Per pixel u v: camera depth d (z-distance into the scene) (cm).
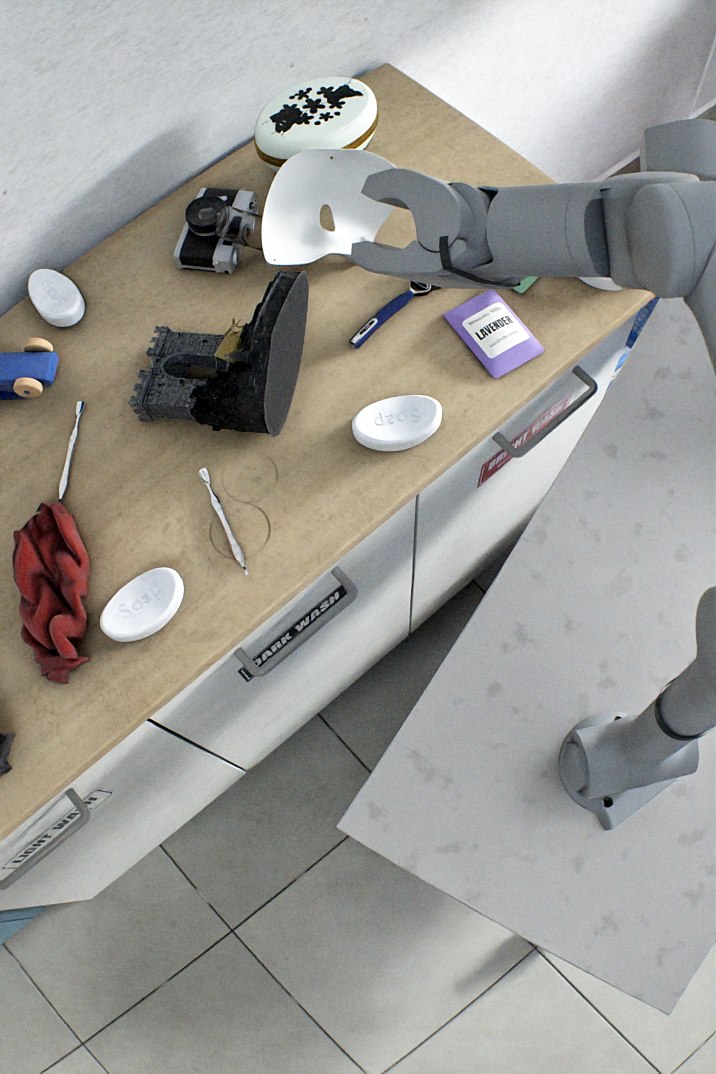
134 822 128.9
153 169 105.0
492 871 86.0
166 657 89.2
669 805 87.1
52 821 99.2
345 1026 152.3
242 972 156.4
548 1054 148.4
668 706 61.0
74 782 94.0
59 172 94.4
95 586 91.9
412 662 174.9
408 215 105.7
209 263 101.8
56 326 102.8
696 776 87.9
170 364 97.2
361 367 98.9
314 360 99.4
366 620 133.0
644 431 100.8
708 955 152.7
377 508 93.4
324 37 105.4
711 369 103.2
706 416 101.2
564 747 88.8
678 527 96.9
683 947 82.1
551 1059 148.0
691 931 82.6
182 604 90.9
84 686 88.5
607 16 144.1
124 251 105.9
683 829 86.2
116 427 97.8
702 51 181.3
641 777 75.5
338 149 97.0
